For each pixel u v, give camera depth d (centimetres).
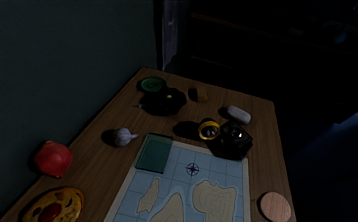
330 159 162.5
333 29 136.4
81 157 40.2
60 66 35.4
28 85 30.2
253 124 58.4
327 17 165.8
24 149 32.6
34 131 33.6
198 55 170.9
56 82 35.5
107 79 52.6
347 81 149.5
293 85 197.8
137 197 36.2
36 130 33.9
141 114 52.9
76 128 44.9
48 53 32.2
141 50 70.2
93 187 36.2
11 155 30.5
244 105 65.0
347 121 211.6
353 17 161.2
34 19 28.4
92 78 45.9
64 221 29.7
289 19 164.7
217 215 36.4
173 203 36.6
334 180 131.3
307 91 193.0
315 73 187.0
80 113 44.9
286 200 40.7
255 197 40.7
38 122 33.9
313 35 143.0
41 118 34.3
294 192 132.2
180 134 50.0
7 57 26.1
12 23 25.6
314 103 176.5
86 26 39.3
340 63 153.4
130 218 33.3
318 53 189.5
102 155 41.5
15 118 29.5
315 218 120.9
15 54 27.0
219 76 214.7
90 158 40.4
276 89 236.3
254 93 219.9
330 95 164.6
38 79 31.7
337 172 153.1
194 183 40.4
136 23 60.7
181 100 53.3
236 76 242.6
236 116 55.6
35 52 29.9
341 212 127.3
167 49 94.4
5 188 31.0
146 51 75.2
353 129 202.1
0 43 24.8
